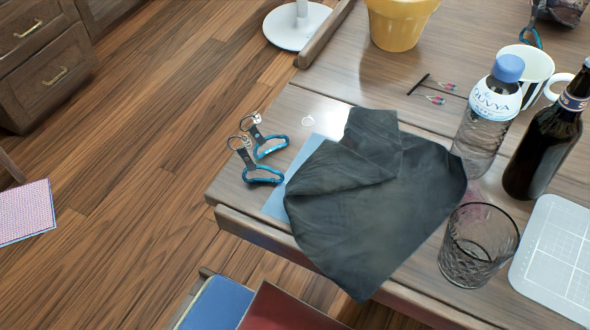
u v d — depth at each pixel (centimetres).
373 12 84.2
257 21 220.6
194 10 227.1
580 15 87.3
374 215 67.4
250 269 142.7
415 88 82.7
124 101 189.1
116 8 207.7
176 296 137.9
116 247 148.4
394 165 72.2
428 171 72.1
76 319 134.3
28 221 154.4
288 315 82.4
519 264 62.1
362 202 68.8
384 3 79.6
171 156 170.9
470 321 58.0
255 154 73.1
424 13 80.5
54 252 147.8
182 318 90.6
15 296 139.0
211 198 70.5
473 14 96.8
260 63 201.9
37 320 134.4
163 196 160.0
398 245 64.5
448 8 98.3
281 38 208.2
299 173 72.0
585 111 79.2
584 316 57.7
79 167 168.6
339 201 69.0
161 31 217.3
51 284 141.1
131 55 207.0
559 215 66.6
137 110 186.0
